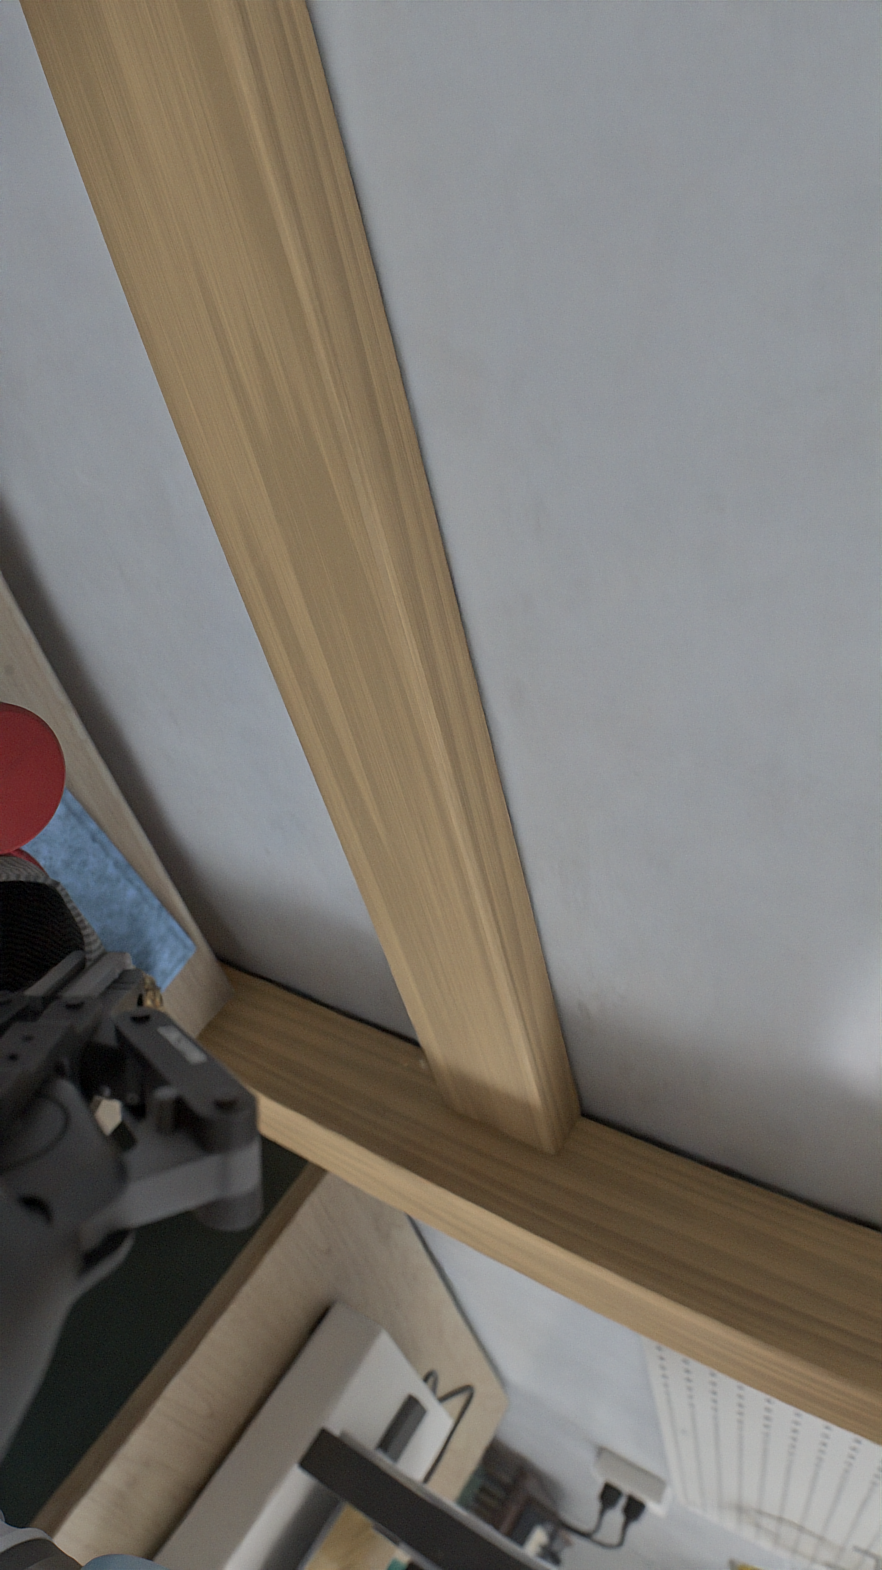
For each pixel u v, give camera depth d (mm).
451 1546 661
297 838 587
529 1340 1076
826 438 258
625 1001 497
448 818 406
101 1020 214
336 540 334
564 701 382
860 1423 463
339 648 373
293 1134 688
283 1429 760
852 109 202
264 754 544
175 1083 176
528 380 299
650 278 256
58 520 508
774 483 275
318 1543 724
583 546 328
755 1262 496
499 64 238
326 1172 817
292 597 369
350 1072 666
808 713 320
